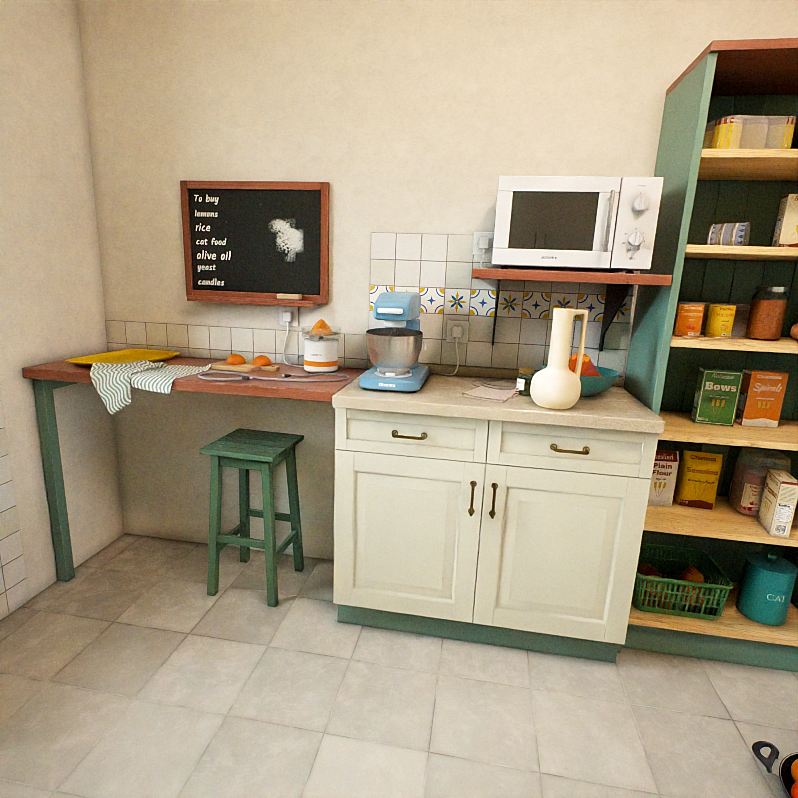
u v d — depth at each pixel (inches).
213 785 51.97
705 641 71.70
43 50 74.62
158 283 87.70
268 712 60.84
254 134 79.52
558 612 68.42
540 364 79.63
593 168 72.66
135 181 84.40
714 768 55.94
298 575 88.68
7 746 55.29
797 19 65.06
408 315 66.10
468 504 66.87
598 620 67.63
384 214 78.88
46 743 55.82
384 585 71.85
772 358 73.68
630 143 71.21
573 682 67.25
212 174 82.00
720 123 60.60
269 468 76.12
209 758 54.83
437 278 79.39
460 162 75.42
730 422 69.95
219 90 78.94
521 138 73.36
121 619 75.89
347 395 65.42
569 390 61.11
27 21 71.78
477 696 64.38
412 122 75.32
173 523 98.07
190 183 82.04
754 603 71.85
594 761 56.21
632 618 71.81
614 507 63.91
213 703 61.81
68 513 85.96
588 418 60.27
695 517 71.19
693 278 73.11
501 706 63.01
